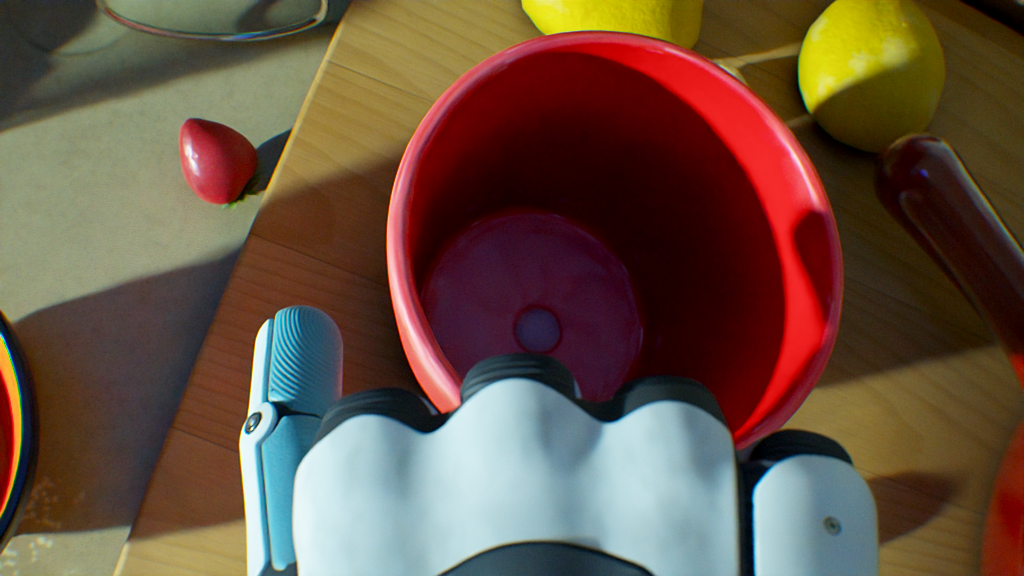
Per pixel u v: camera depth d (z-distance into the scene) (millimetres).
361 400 150
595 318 326
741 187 274
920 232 327
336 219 324
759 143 261
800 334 252
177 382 321
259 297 313
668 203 301
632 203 313
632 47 251
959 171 321
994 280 320
